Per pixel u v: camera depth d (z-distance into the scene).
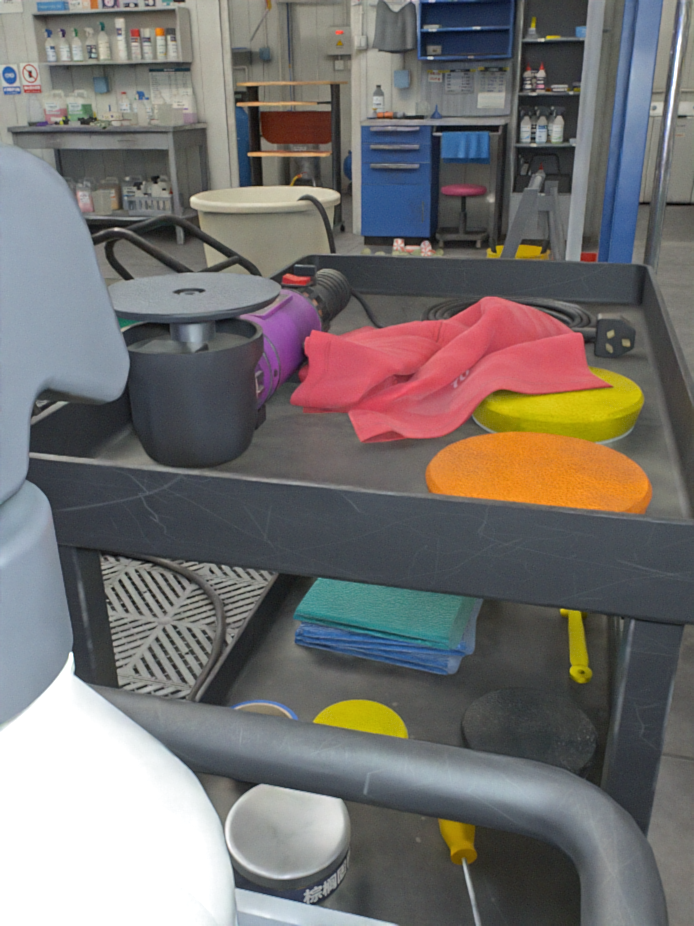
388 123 5.938
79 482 0.486
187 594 2.003
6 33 6.859
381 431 0.616
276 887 0.668
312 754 0.289
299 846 0.691
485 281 1.030
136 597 1.995
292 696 0.925
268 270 3.499
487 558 0.437
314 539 0.460
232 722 0.300
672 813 1.381
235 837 0.700
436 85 6.158
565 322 0.920
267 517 0.462
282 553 0.469
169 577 2.074
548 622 1.044
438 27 5.795
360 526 0.450
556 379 0.664
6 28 6.843
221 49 6.477
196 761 0.299
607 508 0.467
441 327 0.772
